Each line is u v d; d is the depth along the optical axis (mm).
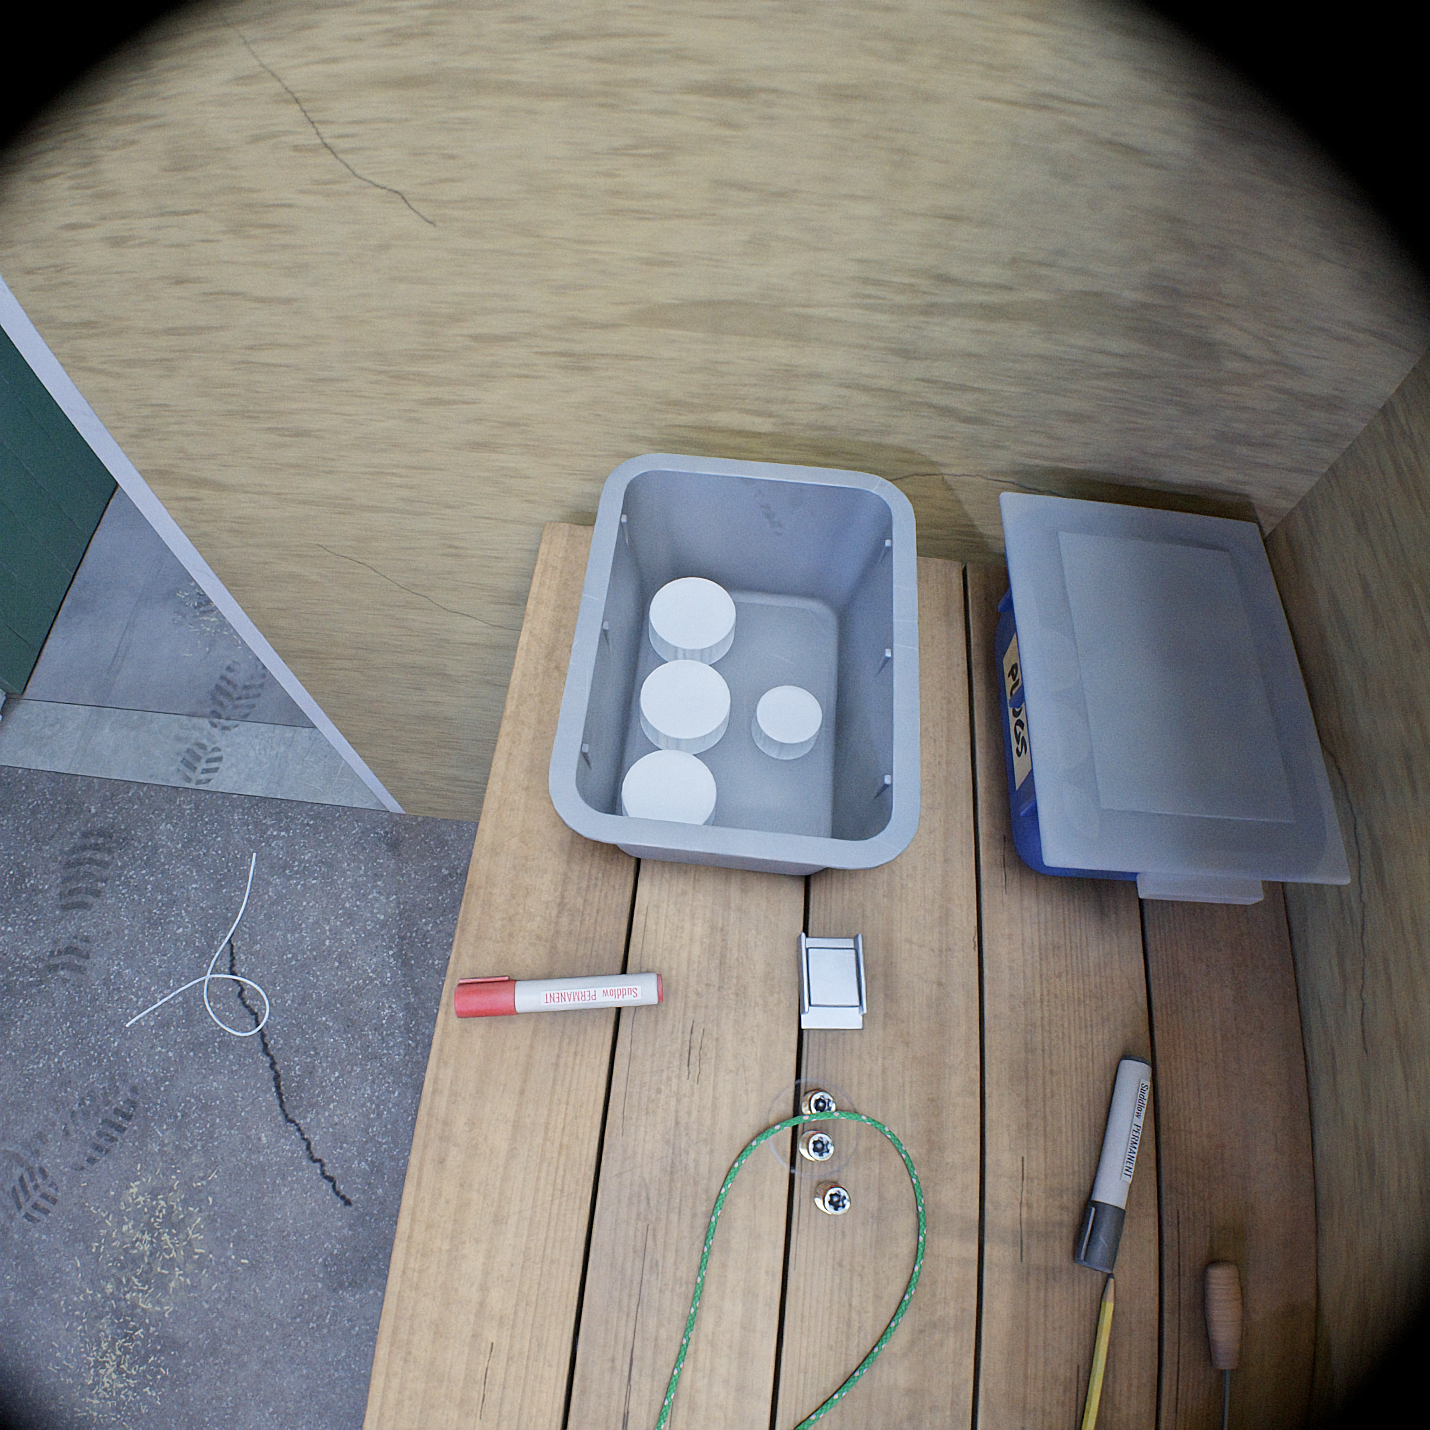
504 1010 471
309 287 477
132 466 644
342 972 1305
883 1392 405
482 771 1190
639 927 507
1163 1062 473
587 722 447
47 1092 1218
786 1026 483
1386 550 445
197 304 491
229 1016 1274
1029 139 353
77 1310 1089
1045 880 519
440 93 364
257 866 1375
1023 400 499
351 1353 1085
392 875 1370
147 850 1385
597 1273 431
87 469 1616
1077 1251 421
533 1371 410
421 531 695
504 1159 454
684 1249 436
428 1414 400
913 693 447
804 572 575
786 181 392
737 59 339
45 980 1291
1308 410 462
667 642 559
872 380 503
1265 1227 433
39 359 536
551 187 408
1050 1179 448
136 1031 1261
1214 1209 439
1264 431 485
